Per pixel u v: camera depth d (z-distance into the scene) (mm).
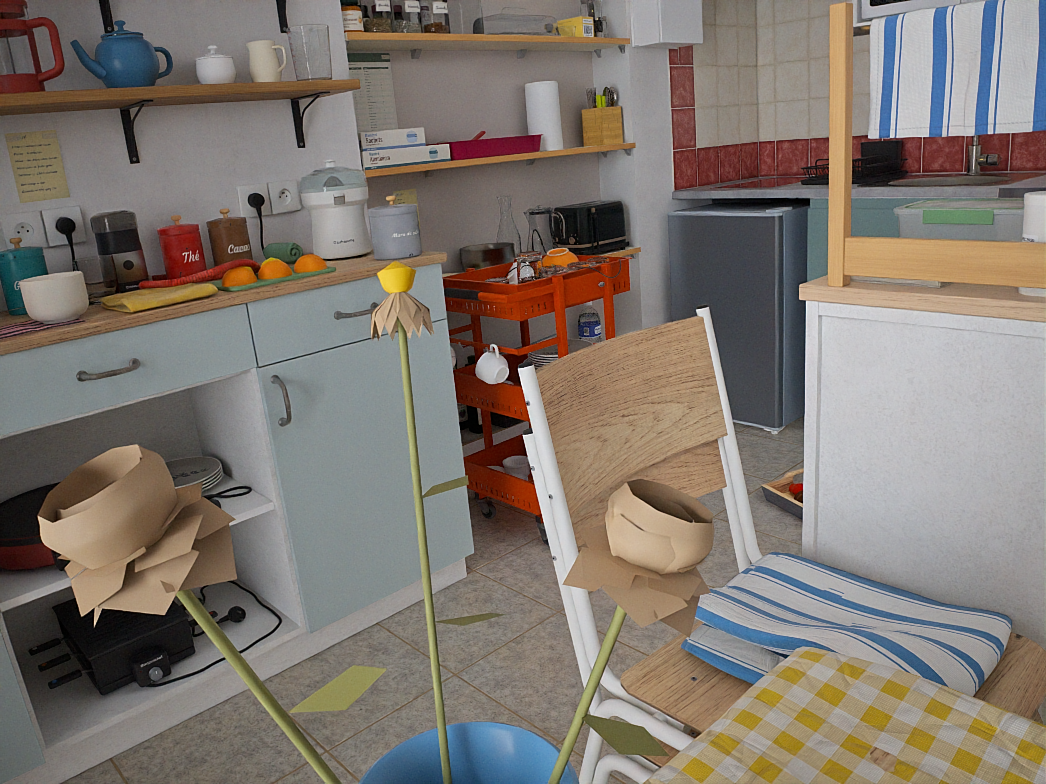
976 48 909
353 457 1892
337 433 1852
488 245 2845
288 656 1912
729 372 3148
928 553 1076
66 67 1750
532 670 1832
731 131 3445
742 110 3477
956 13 915
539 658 1873
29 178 1737
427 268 1950
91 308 1631
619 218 3055
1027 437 946
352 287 1819
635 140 3052
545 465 940
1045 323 890
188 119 1949
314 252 2034
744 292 3004
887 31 977
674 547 209
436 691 278
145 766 1624
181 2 1891
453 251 2783
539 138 2727
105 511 168
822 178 2981
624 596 212
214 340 1623
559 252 2517
